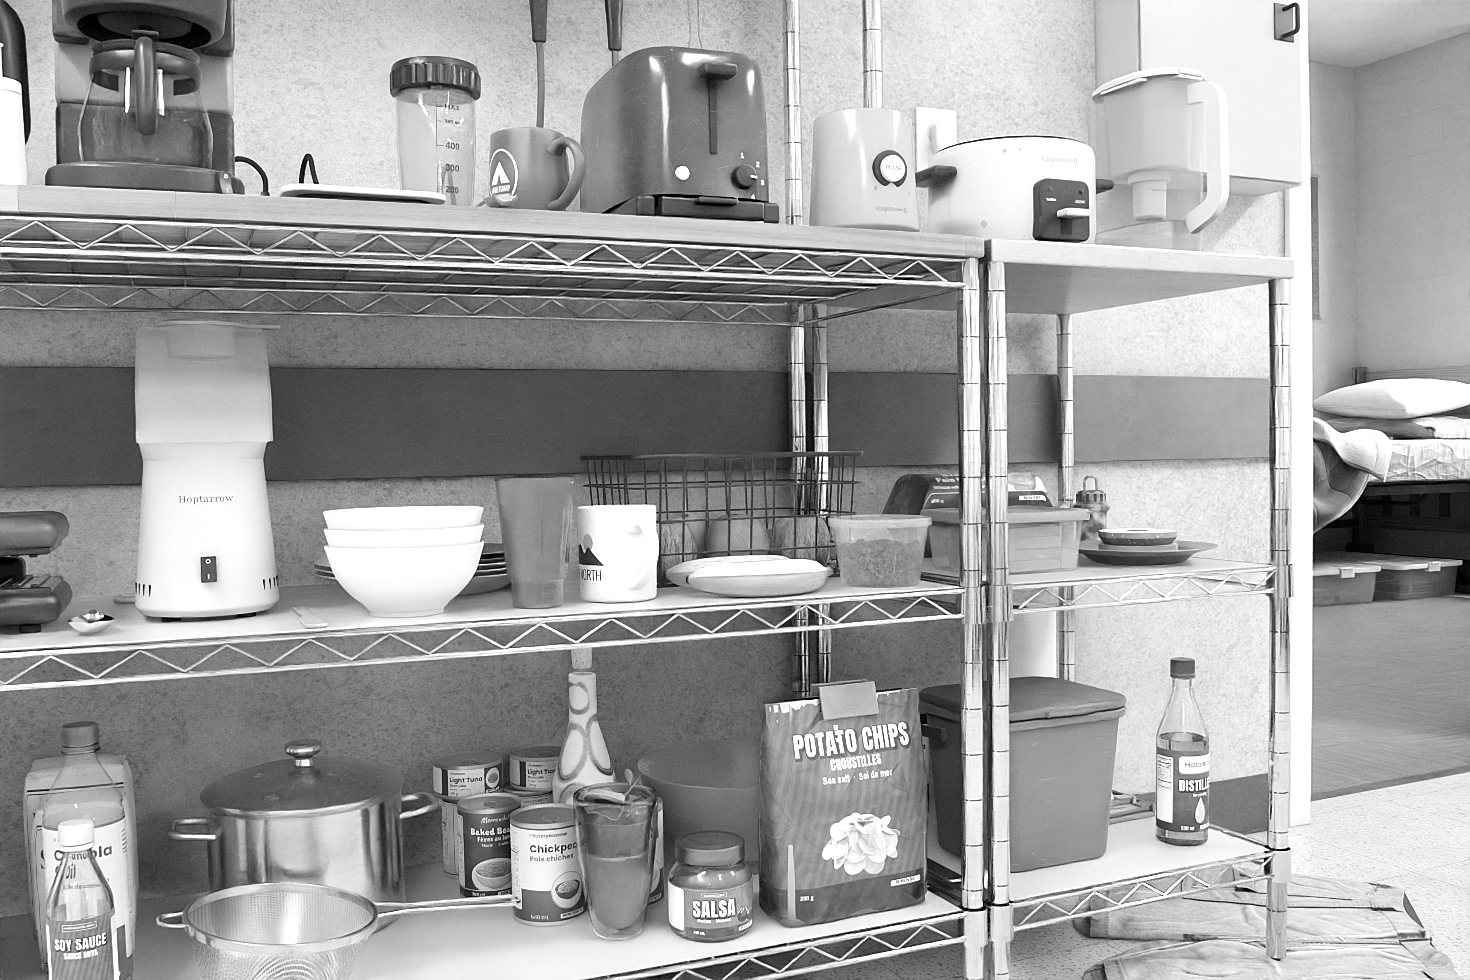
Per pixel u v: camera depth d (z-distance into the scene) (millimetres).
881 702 1437
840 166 1382
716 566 1340
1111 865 1559
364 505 1603
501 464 1655
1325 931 1698
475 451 1641
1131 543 1633
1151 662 2101
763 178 1334
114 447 1475
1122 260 1468
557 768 1525
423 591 1200
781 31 1809
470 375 1636
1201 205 1601
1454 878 1931
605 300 1690
